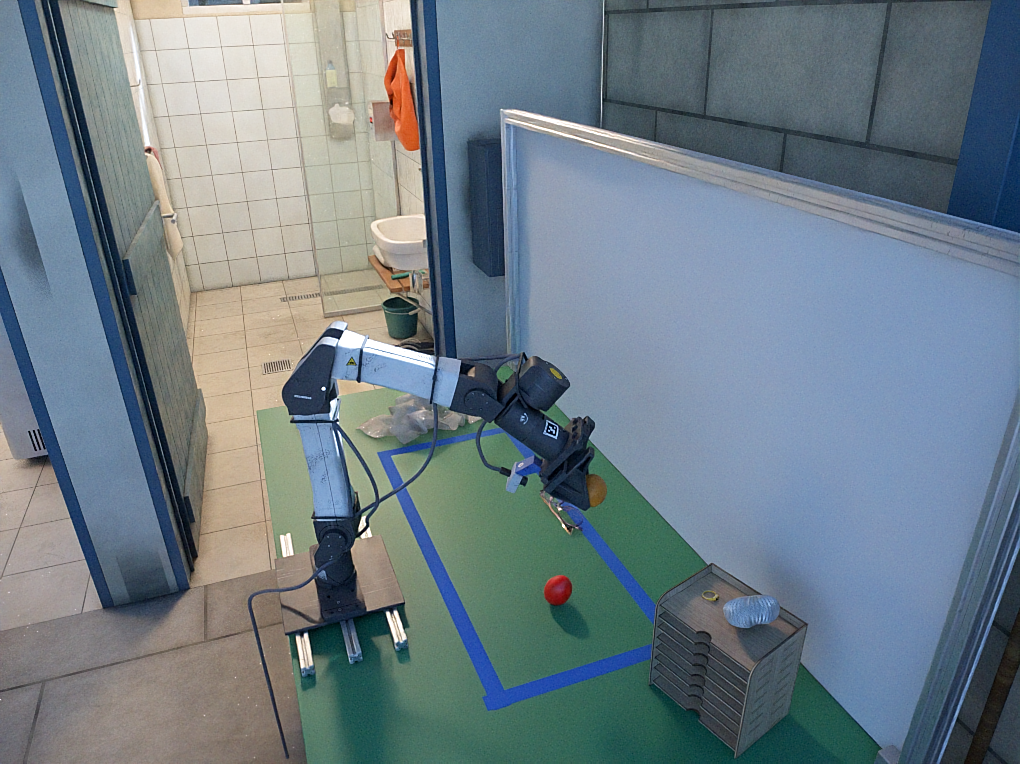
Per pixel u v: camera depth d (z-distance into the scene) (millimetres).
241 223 5162
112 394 2081
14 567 2533
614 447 1606
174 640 2212
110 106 2267
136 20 4458
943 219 738
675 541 1382
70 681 2071
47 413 2039
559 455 1112
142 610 2332
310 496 1547
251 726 1929
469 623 1205
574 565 1329
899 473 866
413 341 4299
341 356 1049
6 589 2430
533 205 1799
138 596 2367
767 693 951
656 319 1341
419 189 3993
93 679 2078
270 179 5110
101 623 2281
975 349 742
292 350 4226
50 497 2924
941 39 1132
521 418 1100
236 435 3348
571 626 1193
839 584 998
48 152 1787
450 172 2156
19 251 1853
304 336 4415
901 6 1189
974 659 802
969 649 796
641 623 1195
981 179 989
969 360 751
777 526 1108
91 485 2166
